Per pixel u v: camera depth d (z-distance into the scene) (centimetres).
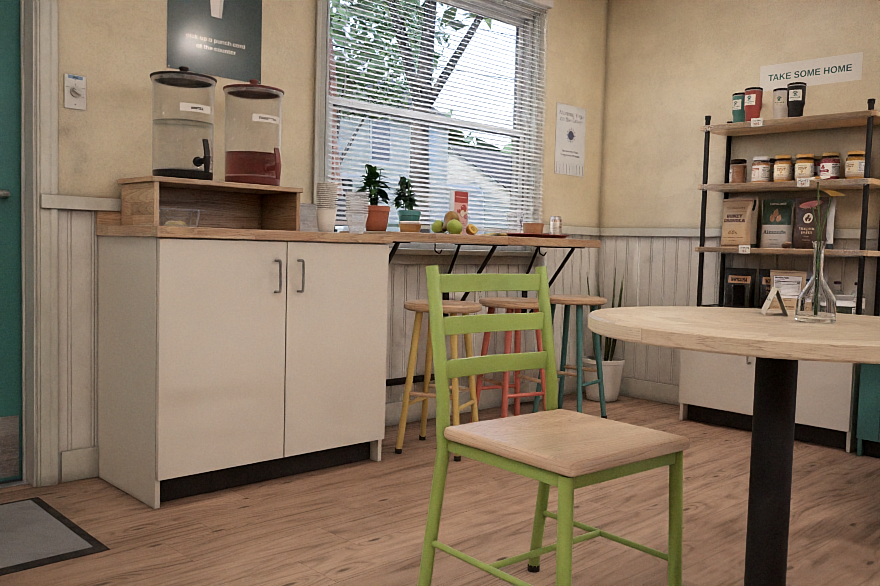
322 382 299.5
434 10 385.5
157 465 257.5
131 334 269.1
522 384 454.0
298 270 289.0
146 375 261.4
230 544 231.1
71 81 277.6
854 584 215.2
